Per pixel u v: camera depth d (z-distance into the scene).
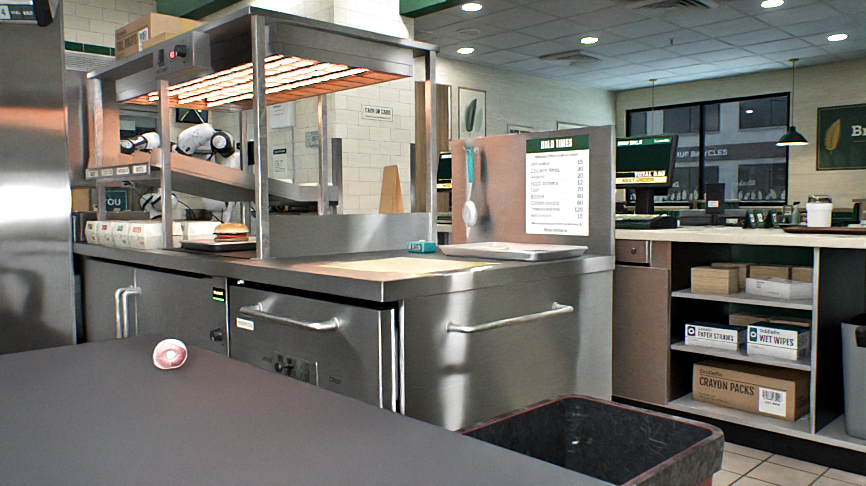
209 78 2.271
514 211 2.009
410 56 2.084
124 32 2.474
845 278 2.861
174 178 2.362
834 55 8.049
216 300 1.755
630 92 10.501
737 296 2.899
